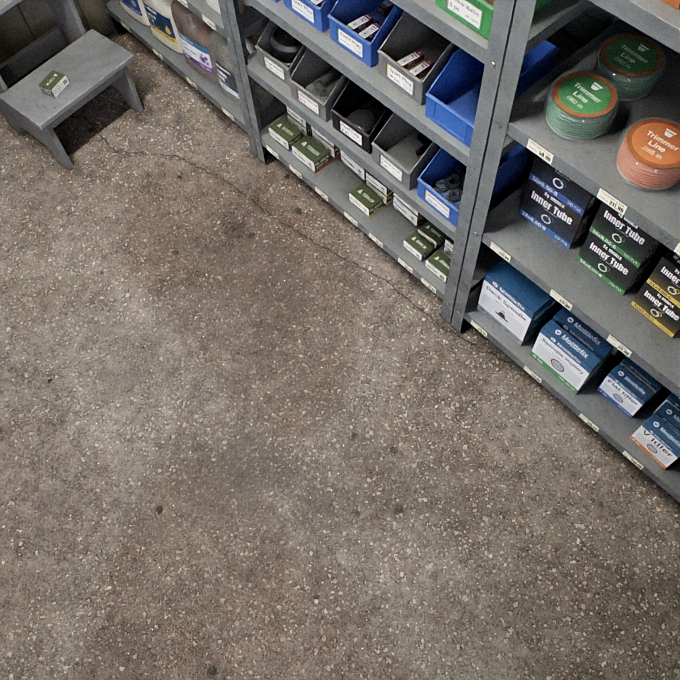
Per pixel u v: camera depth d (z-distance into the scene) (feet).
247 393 6.695
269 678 5.552
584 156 4.267
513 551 5.927
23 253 7.557
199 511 6.189
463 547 5.958
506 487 6.180
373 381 6.701
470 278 6.045
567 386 6.165
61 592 5.917
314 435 6.473
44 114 7.370
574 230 5.166
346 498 6.191
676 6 3.209
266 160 8.010
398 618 5.719
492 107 4.437
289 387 6.706
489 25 4.112
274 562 5.962
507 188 5.982
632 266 4.877
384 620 5.716
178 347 6.953
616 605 5.699
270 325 7.027
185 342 6.976
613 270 5.055
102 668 5.633
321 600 5.806
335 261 7.351
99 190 7.919
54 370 6.889
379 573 5.887
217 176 7.946
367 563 5.928
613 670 5.483
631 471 6.202
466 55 5.002
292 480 6.285
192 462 6.399
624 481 6.164
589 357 5.725
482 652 5.578
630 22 3.326
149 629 5.755
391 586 5.835
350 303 7.109
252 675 5.567
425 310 7.037
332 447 6.413
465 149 5.010
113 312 7.170
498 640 5.614
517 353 6.344
